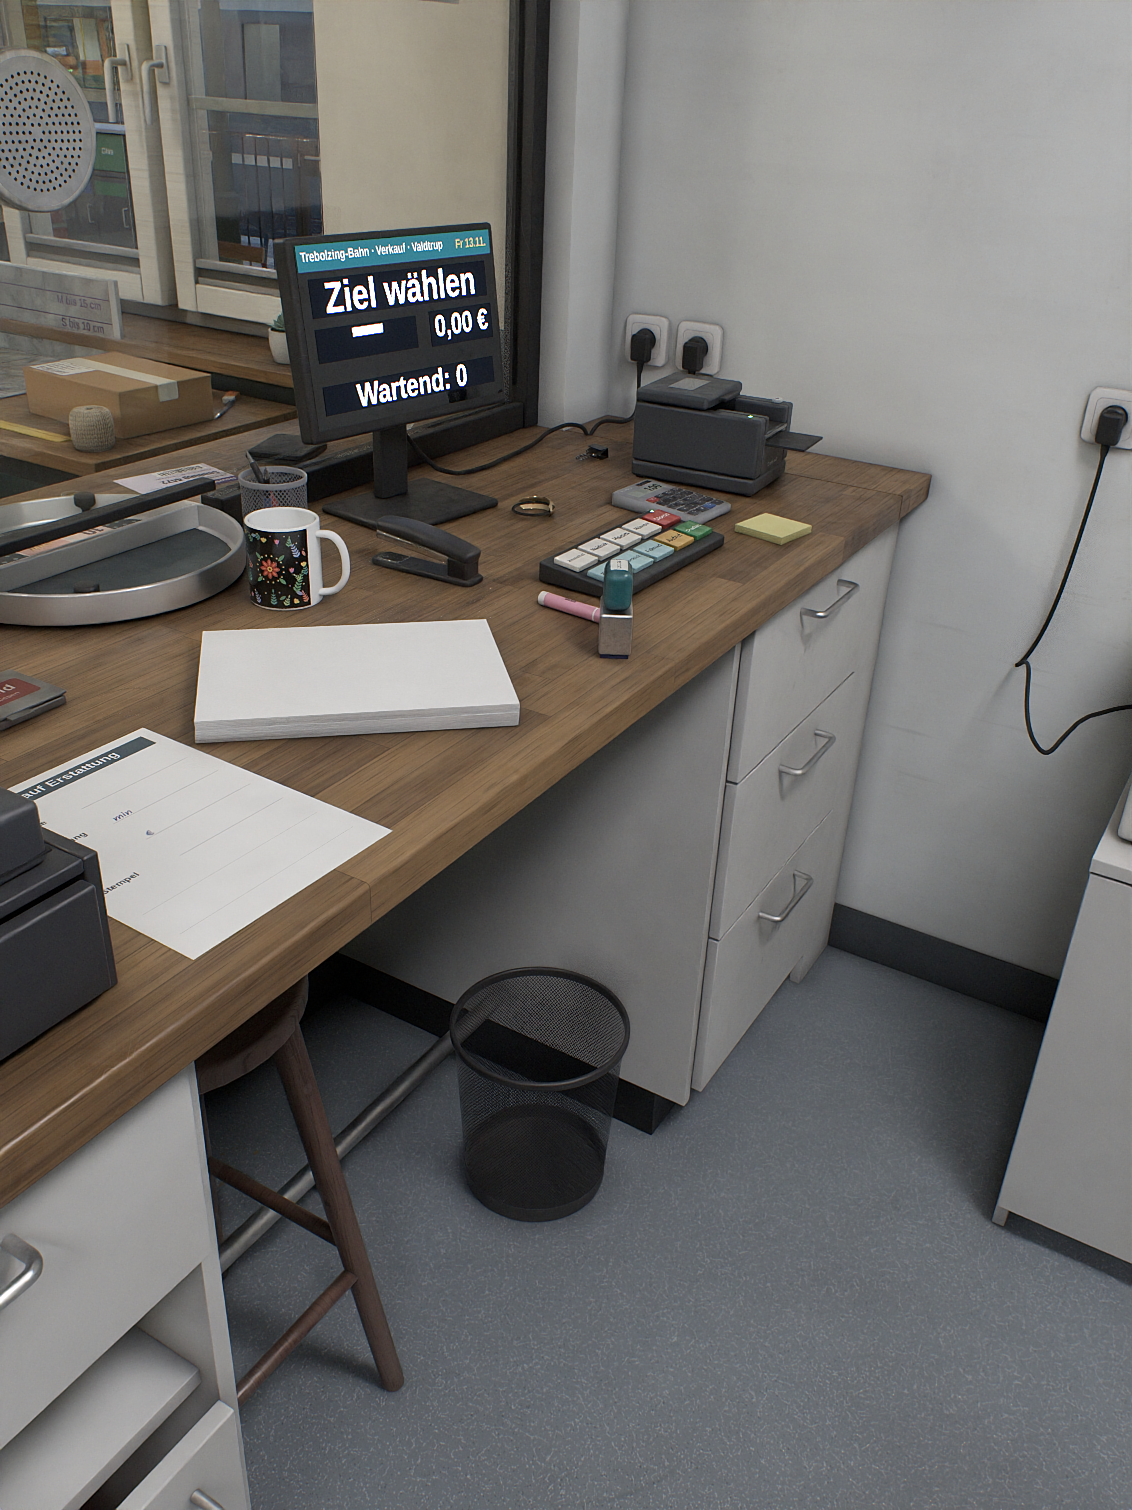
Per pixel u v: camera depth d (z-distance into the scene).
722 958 1.876
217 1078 1.175
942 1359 1.706
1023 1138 1.806
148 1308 0.912
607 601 1.327
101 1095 0.774
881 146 1.900
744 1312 1.757
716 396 1.882
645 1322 1.737
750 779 1.755
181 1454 1.012
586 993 1.992
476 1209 1.896
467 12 2.155
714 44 1.967
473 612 1.450
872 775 2.319
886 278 1.969
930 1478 1.559
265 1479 1.523
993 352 1.930
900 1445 1.595
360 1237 1.497
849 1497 1.534
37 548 1.536
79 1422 1.011
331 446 2.042
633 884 1.854
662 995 1.909
